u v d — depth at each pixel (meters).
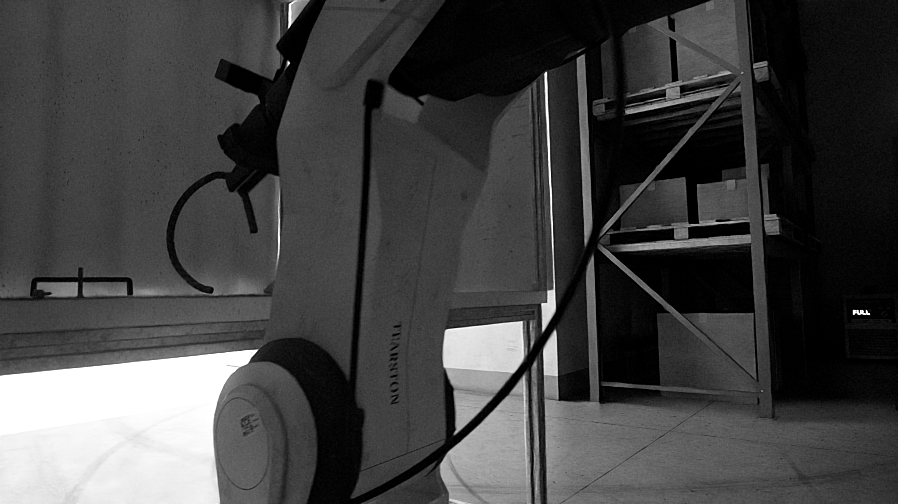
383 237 0.407
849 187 5.472
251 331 0.641
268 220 1.741
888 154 5.286
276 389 0.399
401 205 0.416
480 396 3.928
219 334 0.614
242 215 1.695
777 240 3.487
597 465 2.298
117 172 1.399
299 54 0.665
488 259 1.361
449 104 0.521
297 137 0.421
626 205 3.562
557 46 0.383
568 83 4.126
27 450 2.660
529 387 1.223
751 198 3.097
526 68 0.413
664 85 3.710
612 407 3.441
